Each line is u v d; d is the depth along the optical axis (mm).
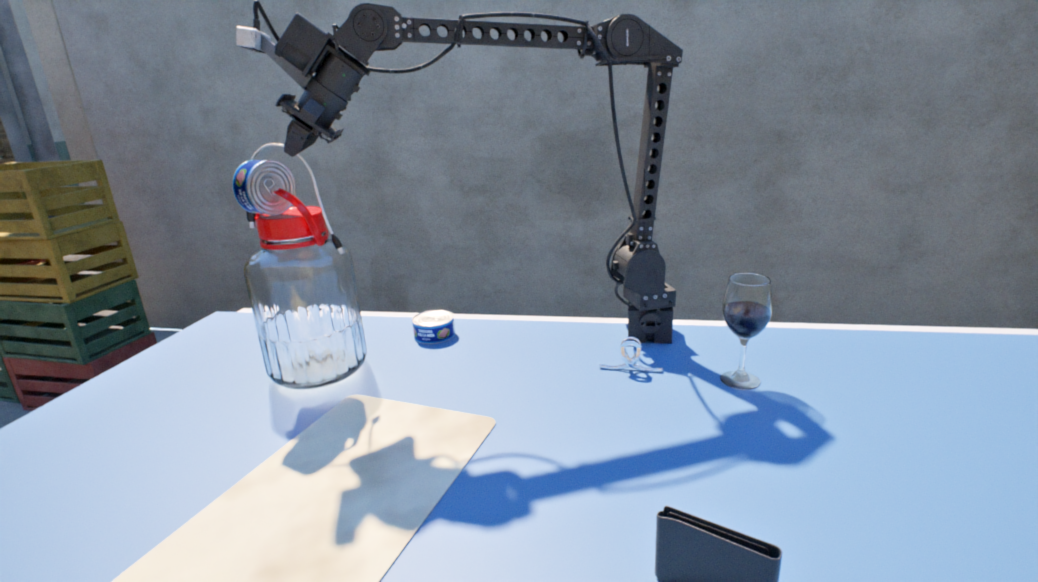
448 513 663
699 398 880
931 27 2262
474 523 646
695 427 806
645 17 2466
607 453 758
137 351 2777
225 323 1273
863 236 2585
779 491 673
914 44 2293
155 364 1085
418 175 2936
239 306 3472
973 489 659
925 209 2492
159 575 589
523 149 2776
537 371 989
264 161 851
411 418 858
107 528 663
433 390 942
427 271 3117
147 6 2930
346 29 798
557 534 624
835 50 2359
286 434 836
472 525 643
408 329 1193
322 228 926
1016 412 803
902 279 2613
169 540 637
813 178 2546
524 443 788
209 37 2917
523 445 784
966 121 2346
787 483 685
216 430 855
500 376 978
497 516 655
